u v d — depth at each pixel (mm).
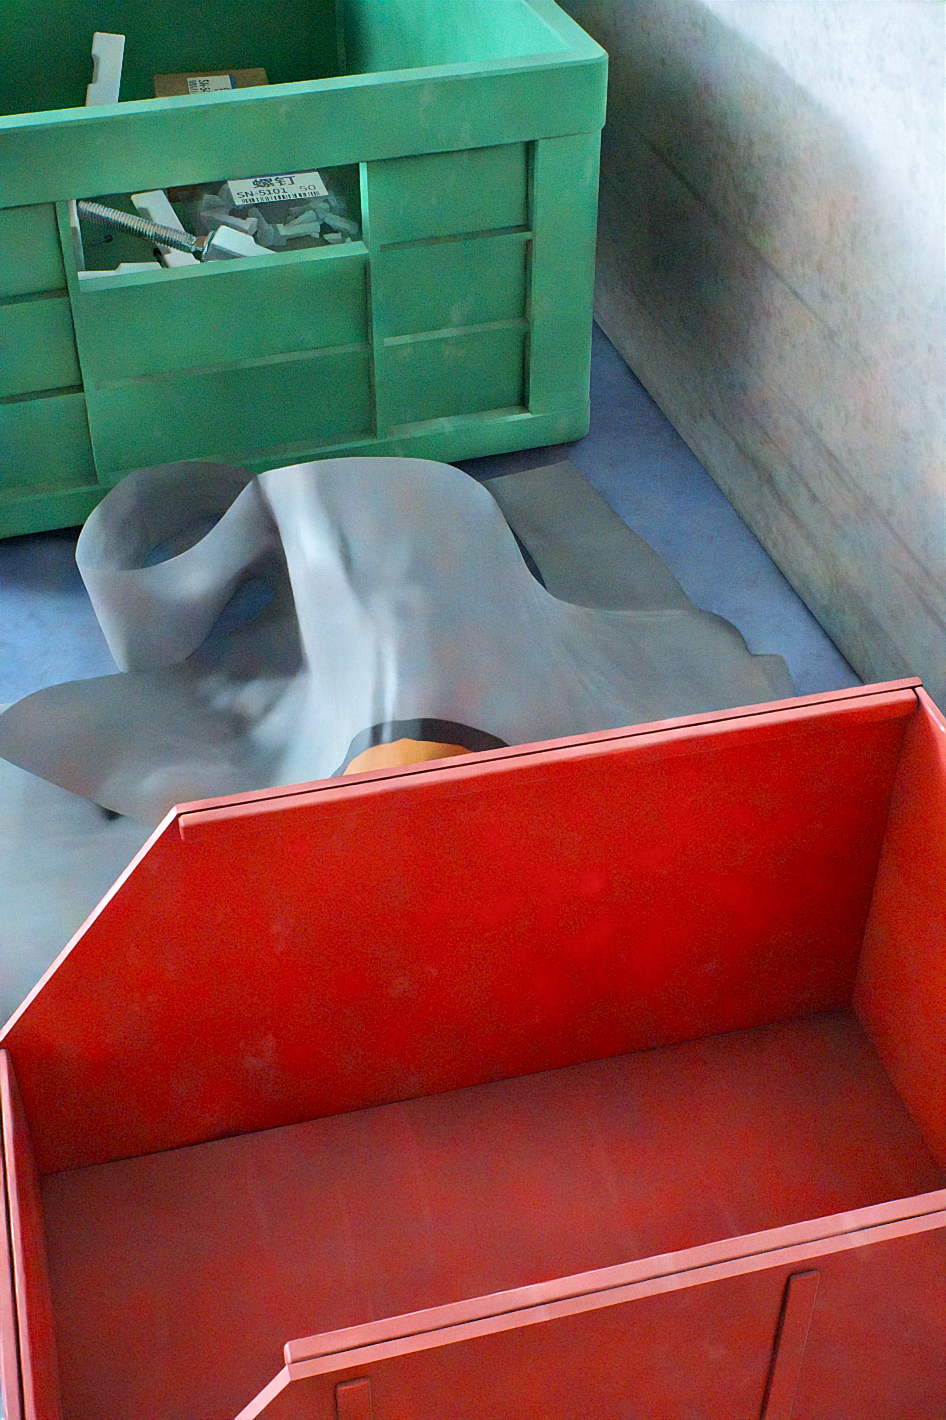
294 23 1010
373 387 724
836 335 703
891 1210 335
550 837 455
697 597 694
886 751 467
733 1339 339
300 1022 474
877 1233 331
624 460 770
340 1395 313
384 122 652
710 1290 326
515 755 434
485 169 686
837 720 448
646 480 758
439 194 686
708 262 812
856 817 480
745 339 788
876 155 647
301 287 693
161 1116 484
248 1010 466
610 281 942
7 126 615
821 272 706
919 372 646
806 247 714
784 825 475
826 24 664
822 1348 350
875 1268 336
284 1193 482
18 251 650
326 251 685
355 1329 317
